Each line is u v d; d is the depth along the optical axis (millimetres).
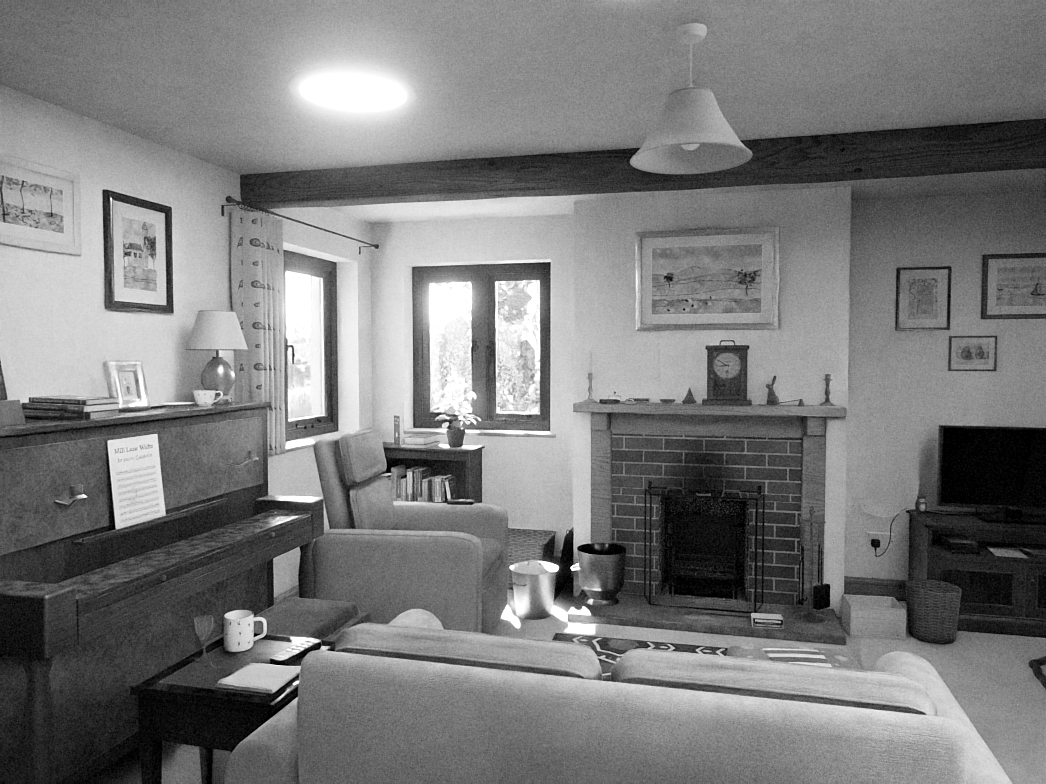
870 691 1397
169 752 2735
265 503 3328
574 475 4491
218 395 3285
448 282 5245
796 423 4123
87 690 2432
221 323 3233
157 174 3229
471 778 1462
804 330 4134
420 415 5313
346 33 2129
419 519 4110
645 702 1390
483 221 4980
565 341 4877
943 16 2024
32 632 1994
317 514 3315
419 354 5294
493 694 1457
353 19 2040
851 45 2213
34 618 1991
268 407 3761
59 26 2083
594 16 2023
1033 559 3874
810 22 2060
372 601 3458
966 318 4291
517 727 1436
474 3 1948
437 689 1485
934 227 4311
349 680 1532
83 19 2039
